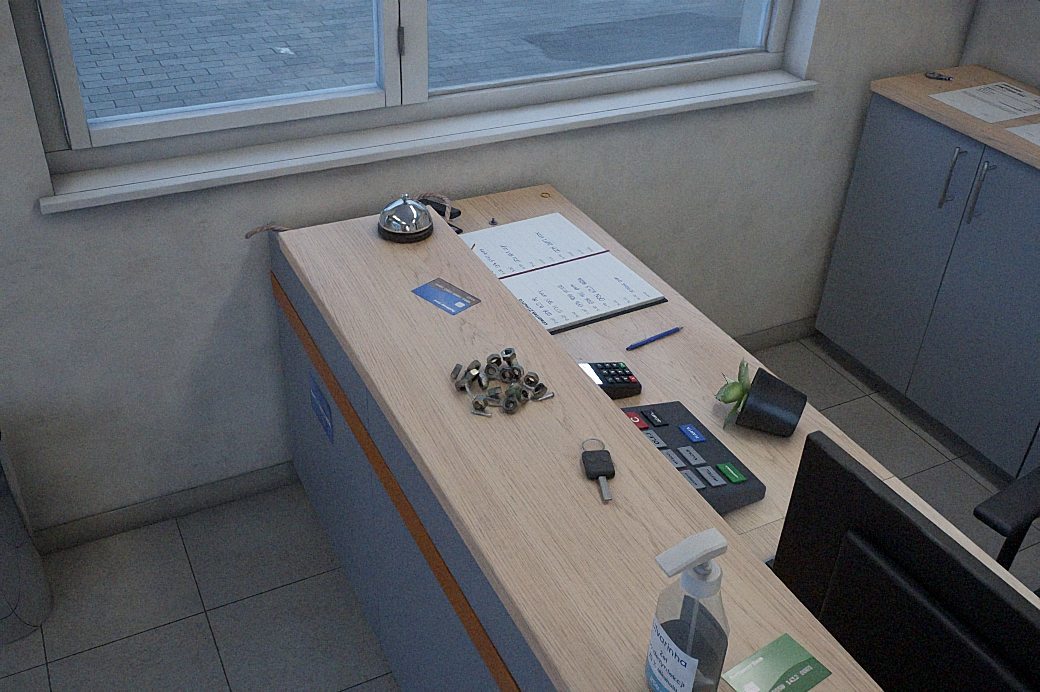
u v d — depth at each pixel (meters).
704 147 2.694
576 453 1.124
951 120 2.558
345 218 2.299
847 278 3.043
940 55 2.933
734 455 1.595
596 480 1.088
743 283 3.055
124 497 2.417
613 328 1.946
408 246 1.502
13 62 1.816
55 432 2.242
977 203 2.561
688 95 2.594
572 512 1.046
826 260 3.181
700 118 2.634
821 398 3.050
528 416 1.176
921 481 2.753
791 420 1.644
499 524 1.026
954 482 2.755
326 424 2.088
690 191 2.754
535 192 2.430
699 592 0.770
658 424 1.622
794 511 1.101
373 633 2.242
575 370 1.257
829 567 1.072
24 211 1.961
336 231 1.531
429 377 1.231
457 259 1.476
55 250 2.029
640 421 1.618
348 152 2.202
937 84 2.765
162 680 2.116
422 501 1.580
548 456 1.118
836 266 3.074
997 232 2.527
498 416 1.173
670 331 1.932
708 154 2.714
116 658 2.156
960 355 2.721
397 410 1.174
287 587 2.341
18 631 2.172
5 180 1.915
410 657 1.891
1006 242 2.510
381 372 1.235
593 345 1.894
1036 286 2.462
